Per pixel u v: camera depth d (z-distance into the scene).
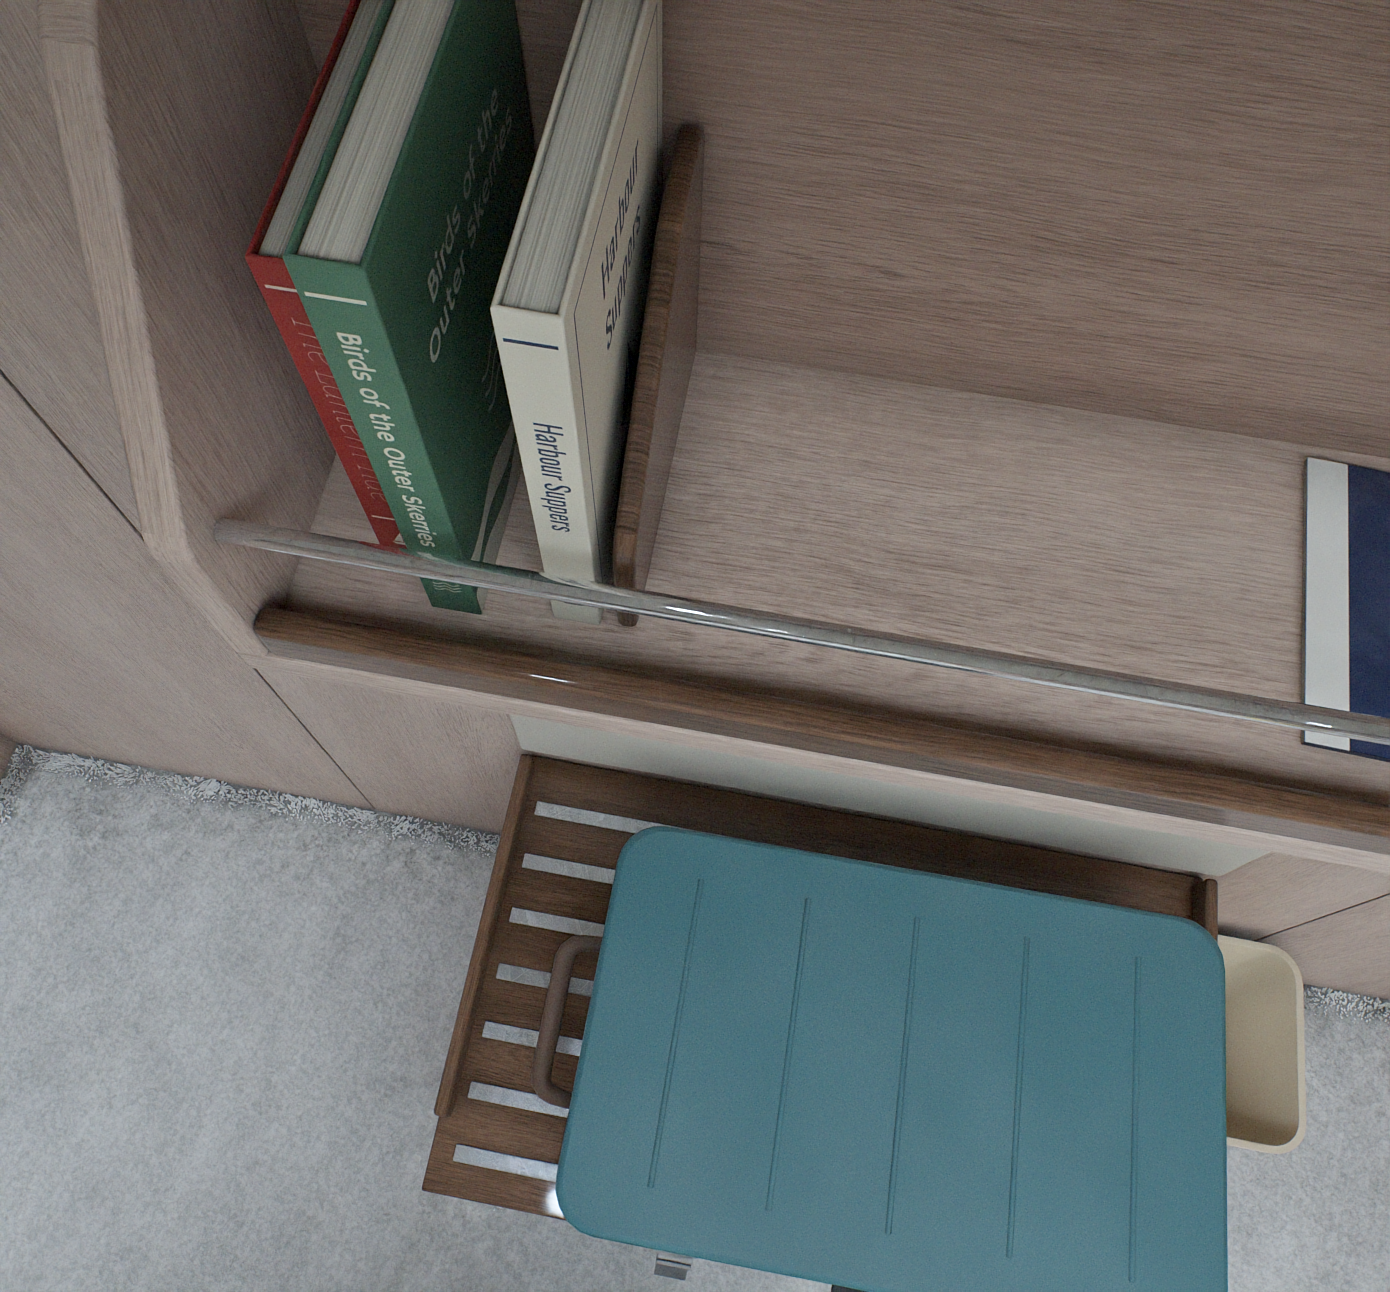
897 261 0.522
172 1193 1.596
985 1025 1.048
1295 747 0.524
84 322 0.708
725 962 1.068
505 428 0.529
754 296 0.561
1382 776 0.519
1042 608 0.550
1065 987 1.062
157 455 0.420
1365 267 0.477
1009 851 1.326
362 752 1.505
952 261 0.516
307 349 0.410
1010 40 0.414
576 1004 1.258
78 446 0.861
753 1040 1.042
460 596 0.530
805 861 1.105
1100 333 0.540
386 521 0.523
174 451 0.423
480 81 0.407
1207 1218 0.989
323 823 1.797
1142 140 0.441
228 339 0.448
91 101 0.347
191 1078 1.653
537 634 0.543
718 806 1.344
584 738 1.241
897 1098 1.024
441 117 0.373
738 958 1.069
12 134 0.569
